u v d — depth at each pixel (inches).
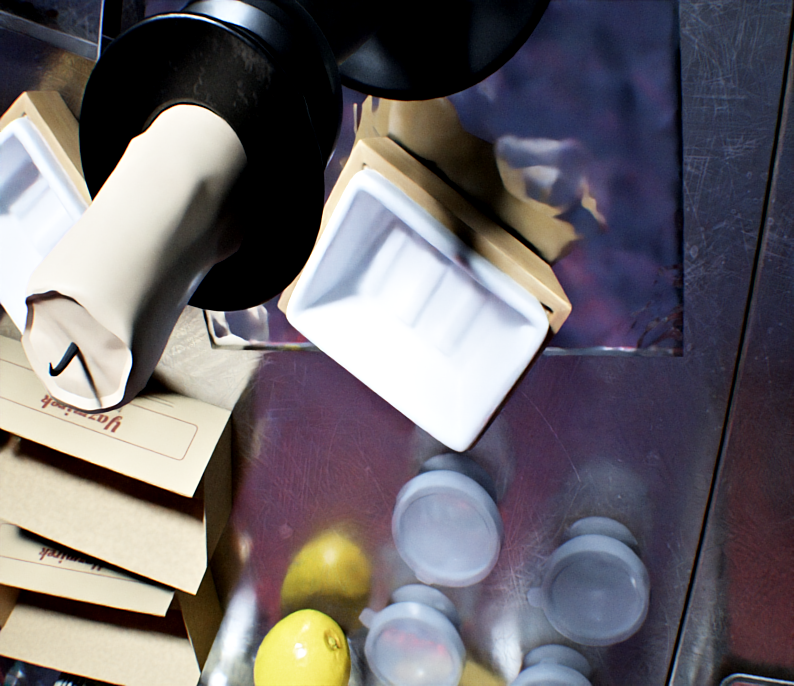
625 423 21.78
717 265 19.43
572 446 22.44
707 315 20.01
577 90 18.52
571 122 18.86
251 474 25.40
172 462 23.14
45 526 24.92
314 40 10.86
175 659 27.44
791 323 19.56
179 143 9.47
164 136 9.54
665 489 22.34
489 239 18.96
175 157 9.29
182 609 25.87
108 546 24.77
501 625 25.70
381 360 20.64
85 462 26.63
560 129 18.99
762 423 20.85
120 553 24.67
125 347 8.09
